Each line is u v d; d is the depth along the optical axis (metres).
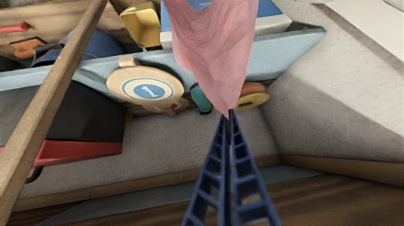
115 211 0.276
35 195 0.442
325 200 0.182
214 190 0.302
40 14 0.391
